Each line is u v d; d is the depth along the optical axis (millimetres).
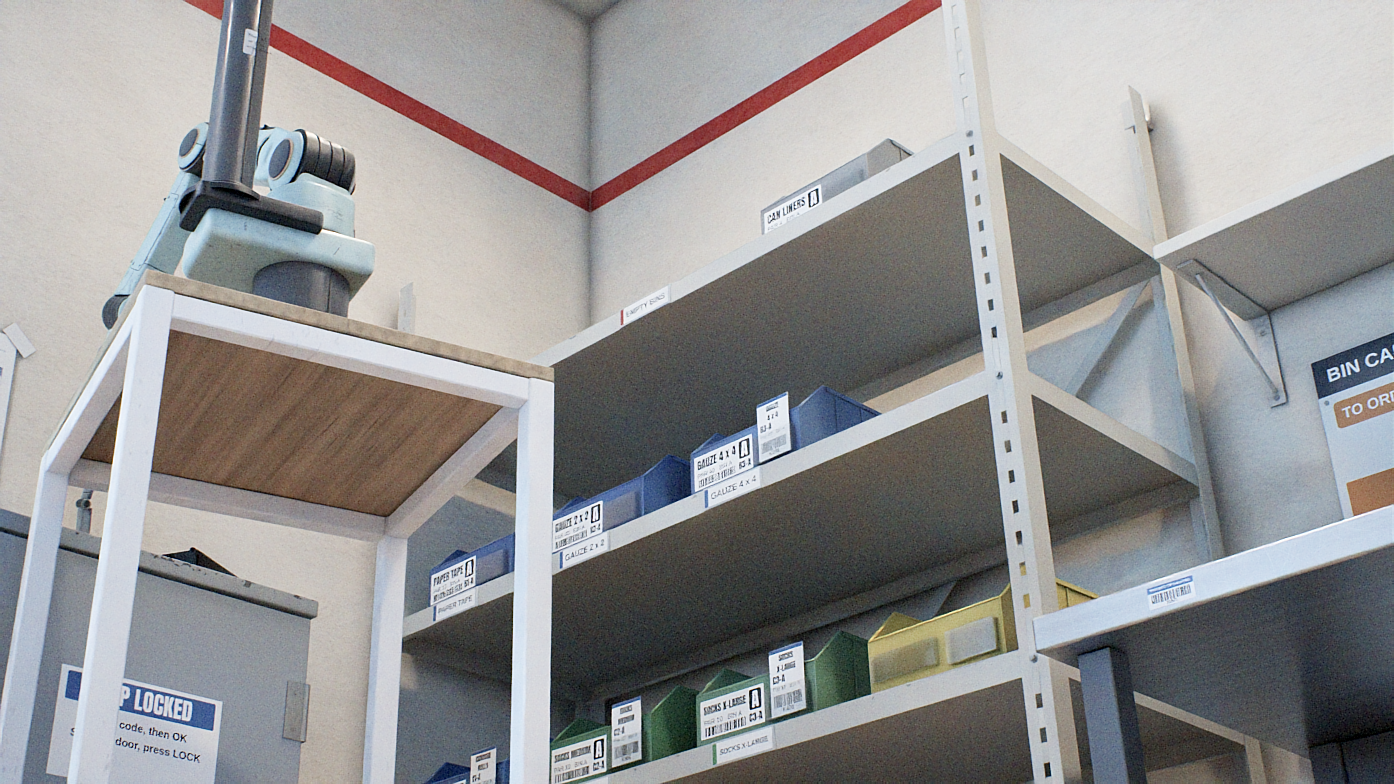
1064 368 2661
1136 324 2594
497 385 1704
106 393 1683
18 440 2532
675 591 2731
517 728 1570
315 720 2730
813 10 3365
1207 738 2262
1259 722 2024
